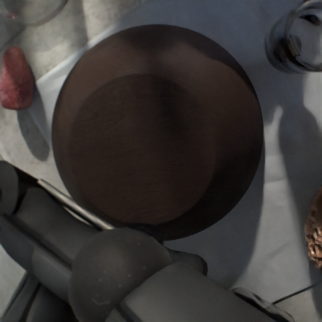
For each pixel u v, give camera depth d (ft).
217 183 0.674
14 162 0.649
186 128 0.601
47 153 0.673
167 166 0.618
